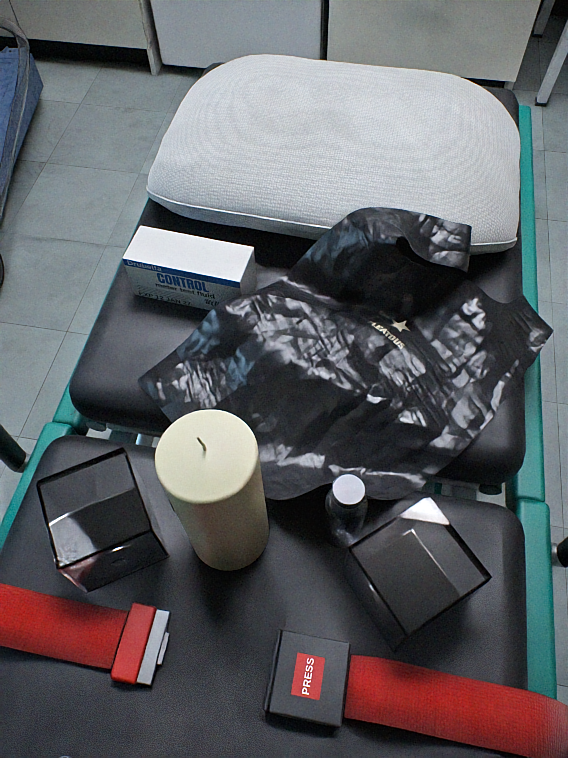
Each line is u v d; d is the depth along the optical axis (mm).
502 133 720
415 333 660
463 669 498
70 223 1799
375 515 567
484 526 559
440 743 471
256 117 709
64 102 2106
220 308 631
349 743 472
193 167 692
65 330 1595
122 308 691
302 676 481
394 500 575
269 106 718
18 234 1780
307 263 684
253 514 460
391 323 665
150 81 2160
